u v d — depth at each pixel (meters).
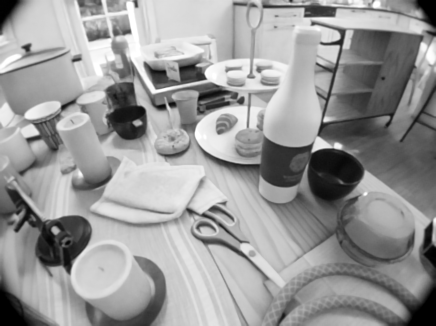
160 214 0.375
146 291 0.264
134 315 0.253
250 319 0.259
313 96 0.284
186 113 0.603
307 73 0.267
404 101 2.413
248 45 2.668
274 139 0.318
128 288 0.221
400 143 1.763
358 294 0.268
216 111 0.651
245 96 0.770
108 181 0.452
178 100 0.573
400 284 0.255
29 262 0.315
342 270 0.280
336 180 0.437
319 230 0.354
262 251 0.331
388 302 0.253
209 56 1.747
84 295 0.199
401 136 1.844
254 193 0.422
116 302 0.215
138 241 0.349
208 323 0.256
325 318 0.249
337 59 1.386
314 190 0.403
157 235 0.357
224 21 2.729
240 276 0.303
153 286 0.290
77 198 0.422
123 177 0.451
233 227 0.354
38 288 0.282
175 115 0.677
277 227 0.363
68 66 0.725
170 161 0.505
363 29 1.274
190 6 2.456
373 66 1.564
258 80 0.463
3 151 0.439
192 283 0.296
